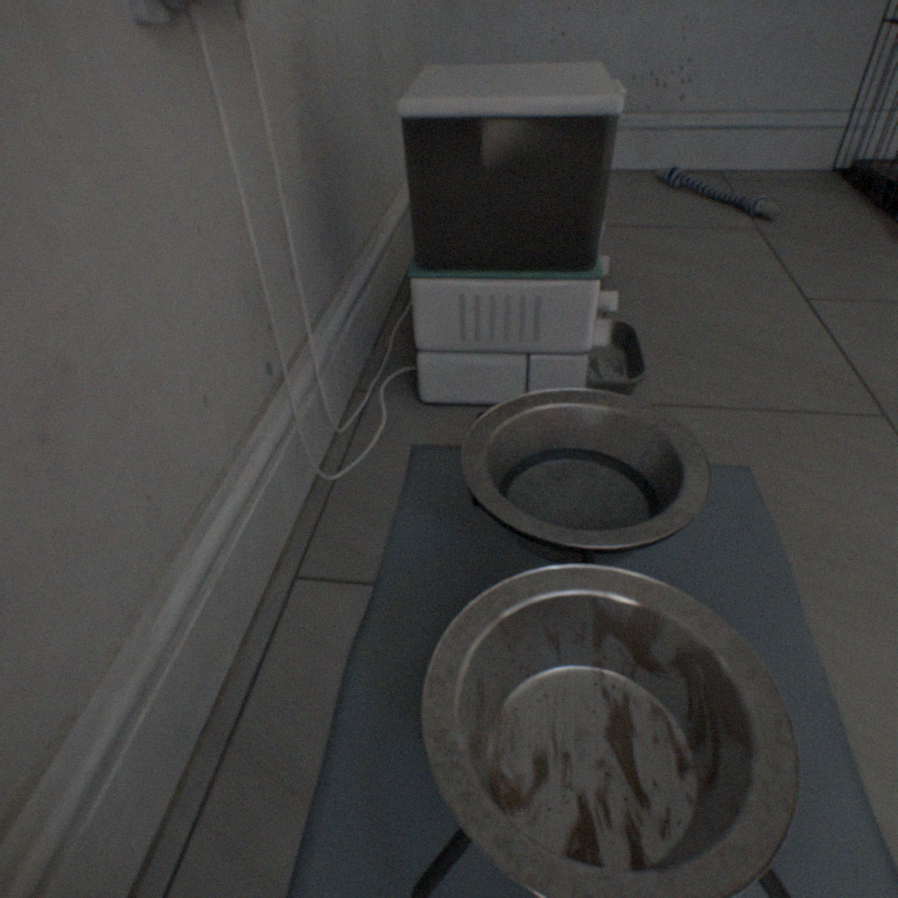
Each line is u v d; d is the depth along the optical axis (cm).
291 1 58.0
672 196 134.6
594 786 34.5
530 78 61.8
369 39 83.6
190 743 44.1
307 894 37.7
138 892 38.3
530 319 67.8
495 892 37.5
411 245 110.5
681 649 36.0
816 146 141.6
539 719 37.5
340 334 74.5
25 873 30.0
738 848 26.9
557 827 32.9
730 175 144.6
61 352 32.2
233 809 41.8
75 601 34.3
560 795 34.2
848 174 135.2
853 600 53.2
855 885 37.4
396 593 54.8
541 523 42.1
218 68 45.9
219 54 45.9
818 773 42.3
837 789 41.5
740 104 139.9
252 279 53.3
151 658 39.0
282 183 58.3
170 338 41.7
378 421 74.9
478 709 35.3
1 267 28.3
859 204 127.3
